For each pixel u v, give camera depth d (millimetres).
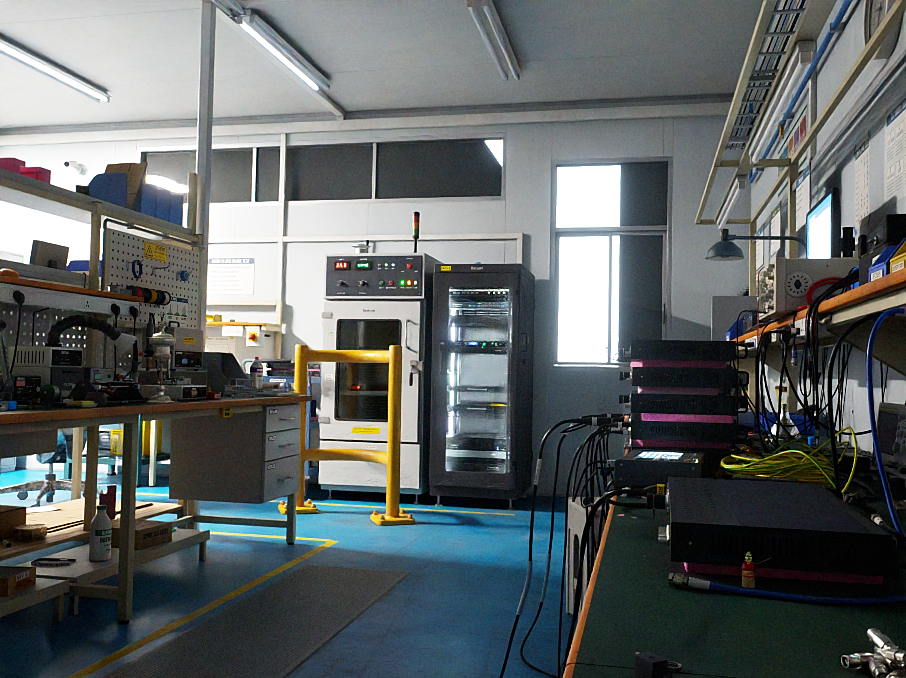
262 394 4204
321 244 6908
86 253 7367
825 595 876
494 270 5808
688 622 770
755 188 5938
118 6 4968
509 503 6036
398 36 5330
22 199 3652
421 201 6747
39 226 7479
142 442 6648
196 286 4631
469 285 5810
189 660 2672
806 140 3396
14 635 2893
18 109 7028
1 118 7297
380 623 3115
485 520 5324
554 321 6534
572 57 5624
